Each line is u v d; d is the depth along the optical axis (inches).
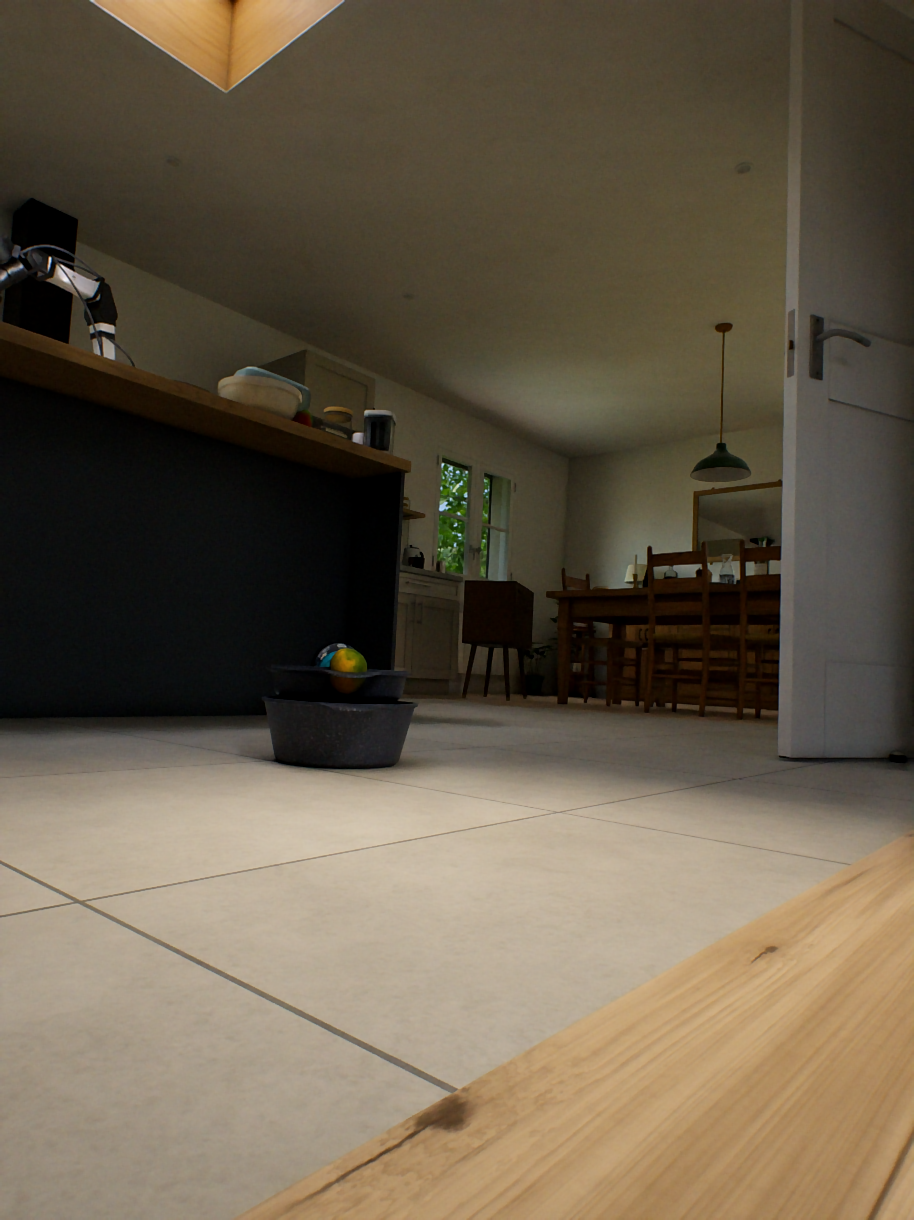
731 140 132.34
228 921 20.20
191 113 132.13
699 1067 13.69
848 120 81.01
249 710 100.90
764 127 128.90
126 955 17.56
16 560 79.92
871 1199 10.34
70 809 33.83
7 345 71.01
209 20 124.28
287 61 119.22
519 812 38.50
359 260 177.07
